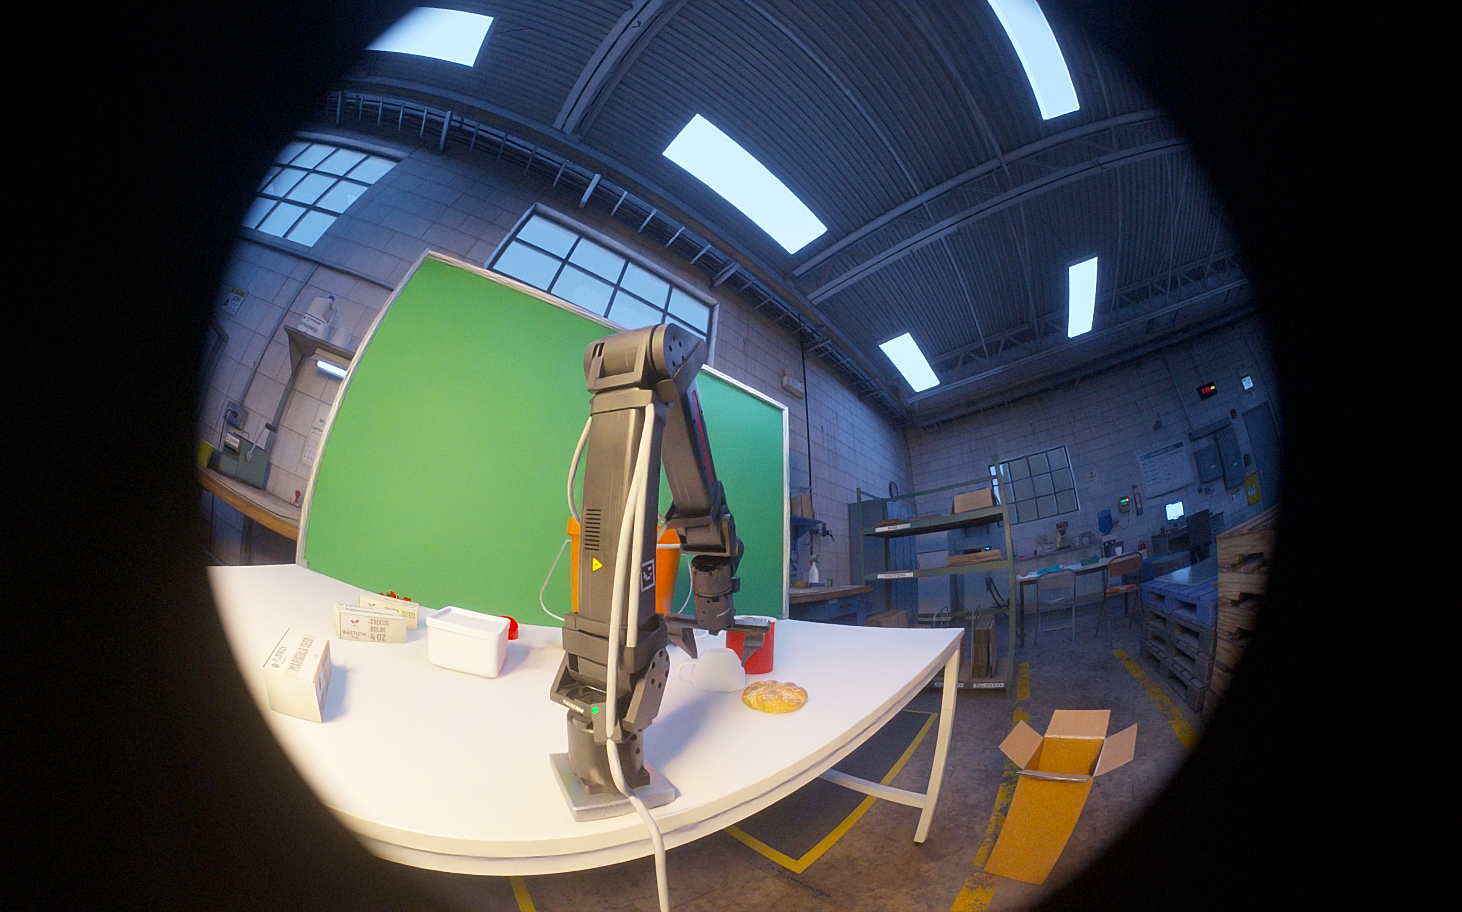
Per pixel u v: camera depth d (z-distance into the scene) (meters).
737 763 0.217
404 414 0.526
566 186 1.881
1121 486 2.783
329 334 0.721
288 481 0.498
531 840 0.070
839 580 3.305
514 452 0.723
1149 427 2.444
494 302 0.742
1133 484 2.598
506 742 0.169
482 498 0.638
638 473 0.215
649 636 0.208
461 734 0.147
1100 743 0.228
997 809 0.400
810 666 0.550
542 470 0.765
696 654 0.478
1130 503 2.588
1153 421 2.381
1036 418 4.278
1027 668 1.532
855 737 0.297
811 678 0.477
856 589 2.059
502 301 0.761
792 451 3.246
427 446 0.561
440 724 0.144
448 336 0.634
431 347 0.595
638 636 0.209
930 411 5.722
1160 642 0.570
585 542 0.222
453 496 0.587
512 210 1.649
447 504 0.571
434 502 0.549
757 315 3.464
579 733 0.152
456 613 0.351
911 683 0.406
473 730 0.163
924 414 5.825
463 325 0.668
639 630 0.216
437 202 1.200
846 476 3.942
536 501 0.734
